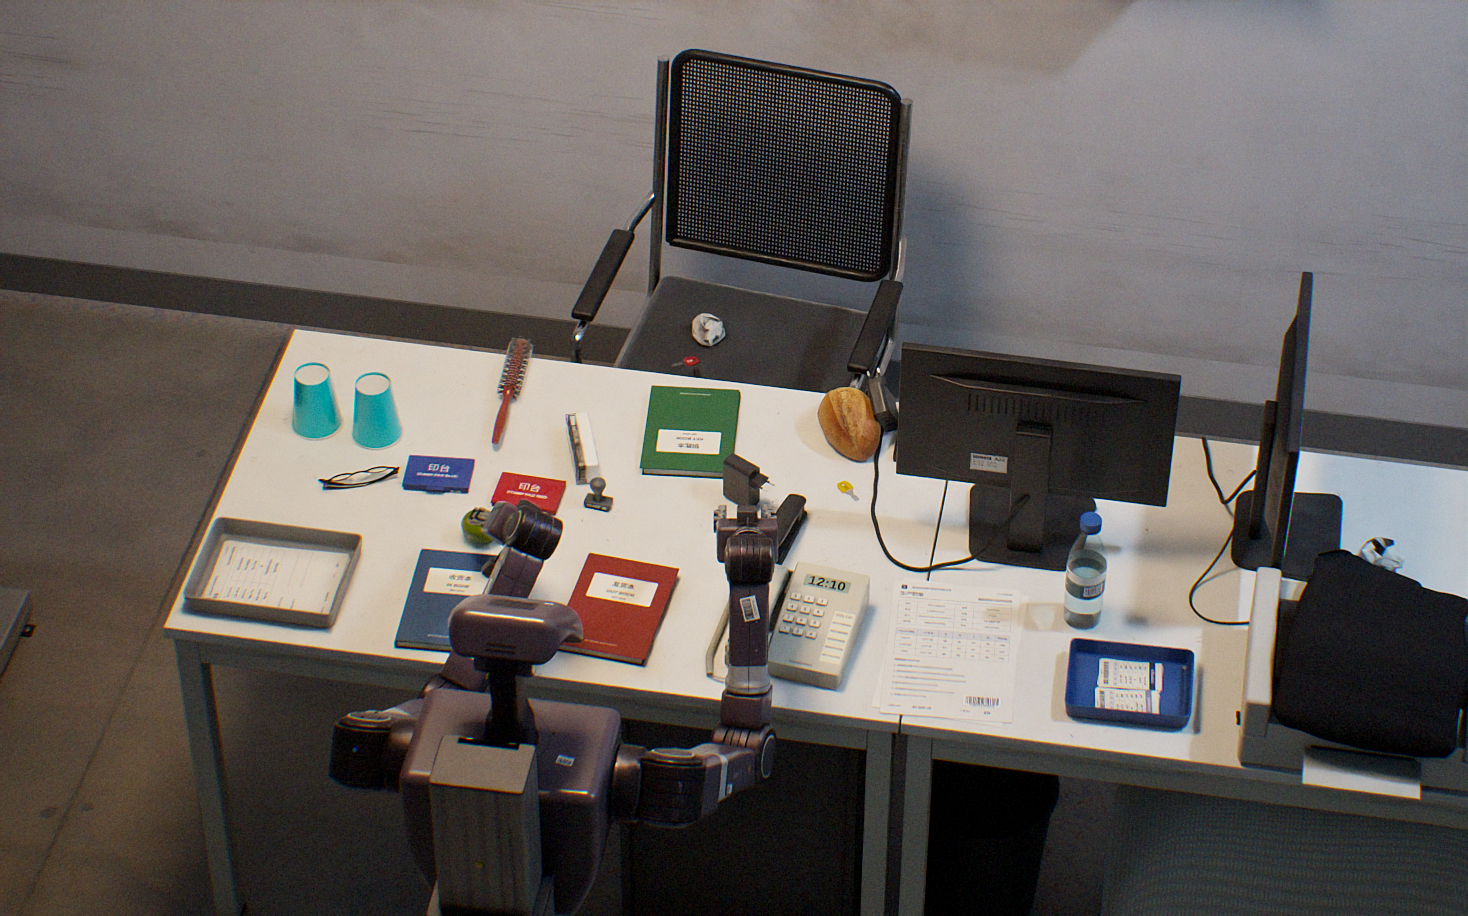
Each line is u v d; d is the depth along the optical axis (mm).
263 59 6627
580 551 5502
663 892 5685
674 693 5263
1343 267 6555
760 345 6303
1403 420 6783
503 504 5252
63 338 7011
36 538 6549
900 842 6014
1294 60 6258
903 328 6827
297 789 6070
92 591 6442
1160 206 6526
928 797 5346
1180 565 5517
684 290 6421
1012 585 5470
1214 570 5510
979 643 5363
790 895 5640
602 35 6463
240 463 5641
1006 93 6407
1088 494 5461
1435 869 5353
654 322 6346
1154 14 6239
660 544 5520
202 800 5623
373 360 5854
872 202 6292
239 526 5488
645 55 6479
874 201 6288
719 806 5521
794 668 5269
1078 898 5926
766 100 6233
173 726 6179
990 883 5732
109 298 7099
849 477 5658
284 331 7048
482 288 6929
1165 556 5532
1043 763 5253
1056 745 5207
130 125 6789
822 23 6366
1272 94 6315
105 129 6806
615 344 6966
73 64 6709
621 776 4768
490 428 5727
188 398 6877
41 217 6987
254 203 6874
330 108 6682
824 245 6368
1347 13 6173
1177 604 5447
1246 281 6614
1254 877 5396
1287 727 5107
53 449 6747
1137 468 5406
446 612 5361
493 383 5816
